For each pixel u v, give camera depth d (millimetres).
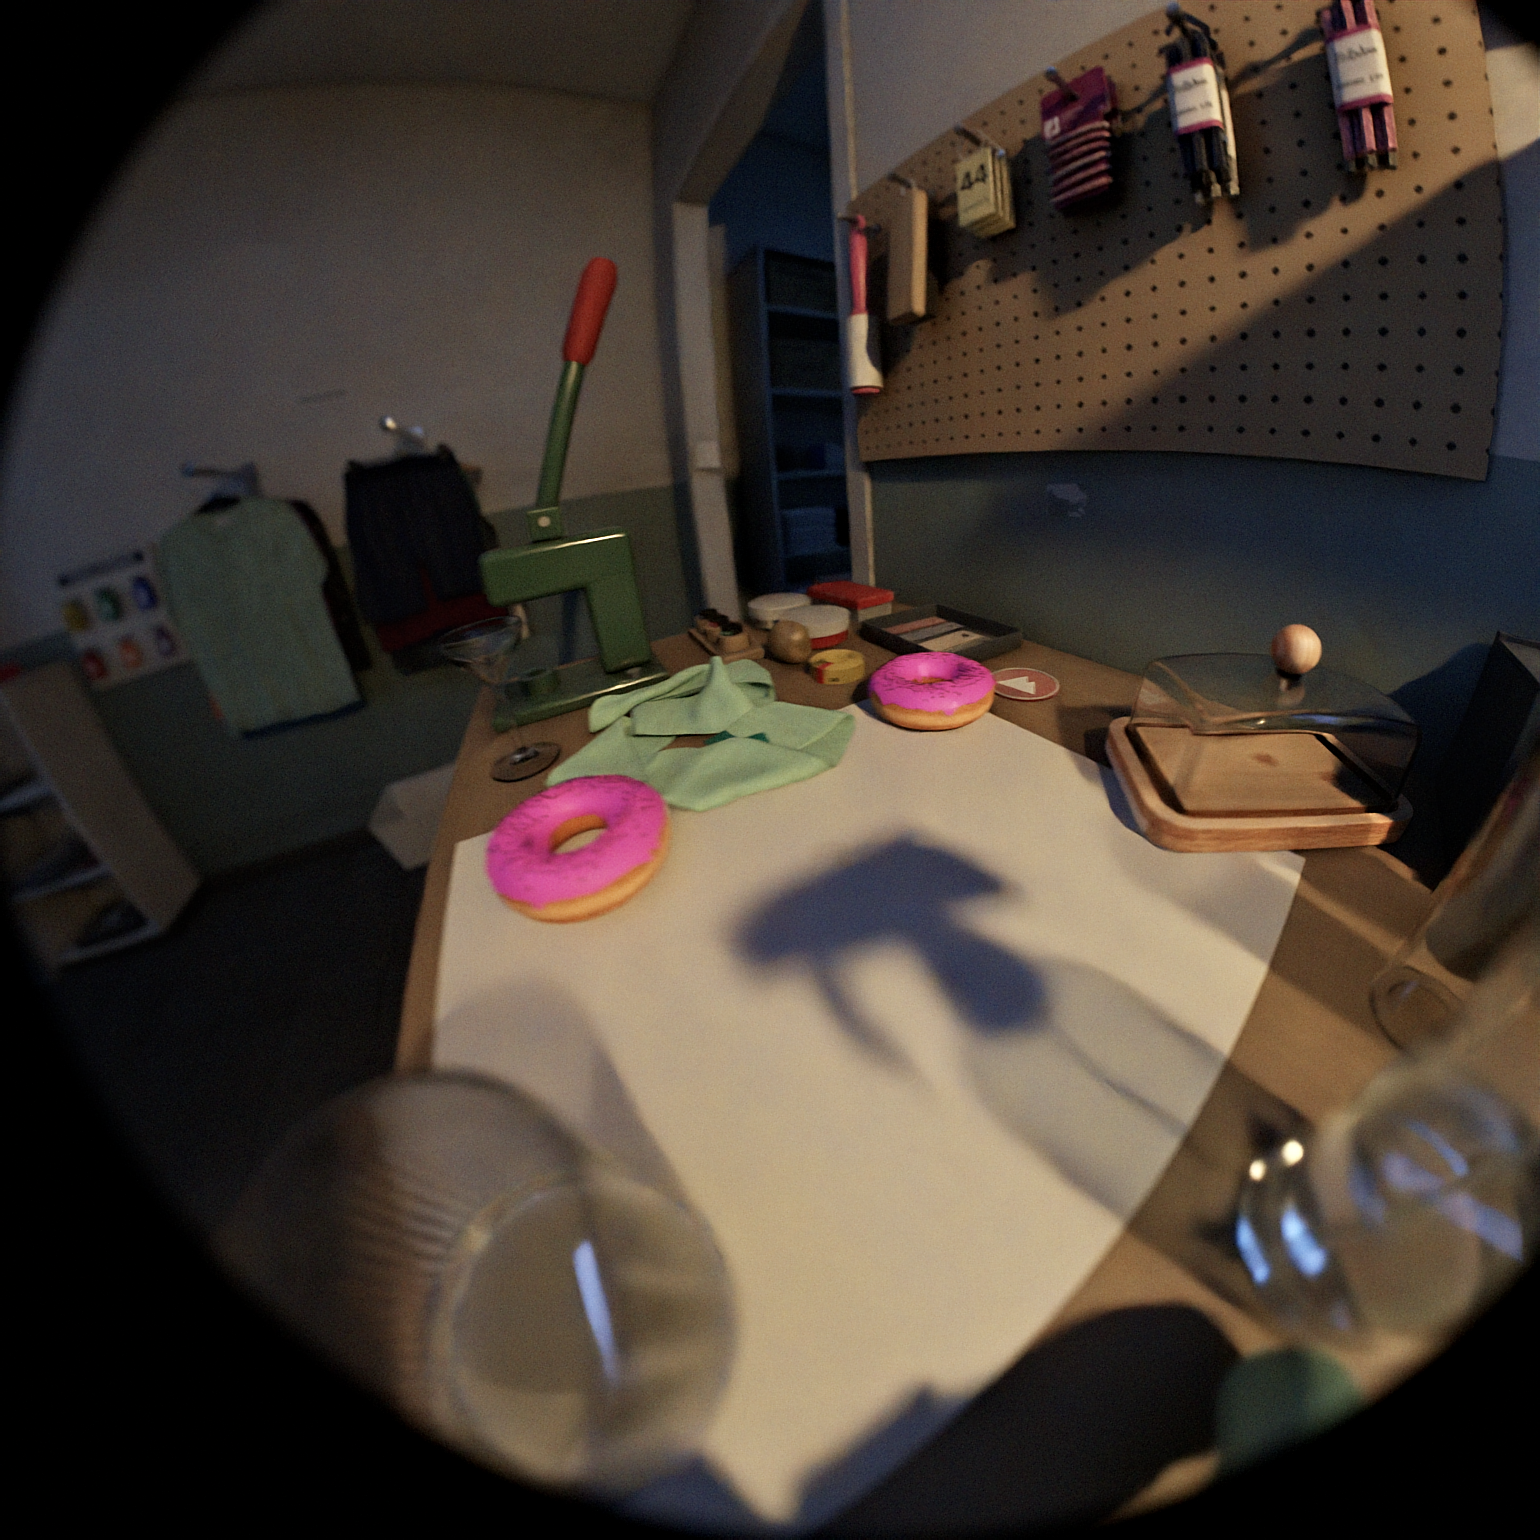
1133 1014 138
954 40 316
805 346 1545
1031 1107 113
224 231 475
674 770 301
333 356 841
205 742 802
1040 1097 116
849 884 217
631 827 209
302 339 760
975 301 436
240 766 895
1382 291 169
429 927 171
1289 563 293
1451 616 201
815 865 230
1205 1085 107
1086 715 366
